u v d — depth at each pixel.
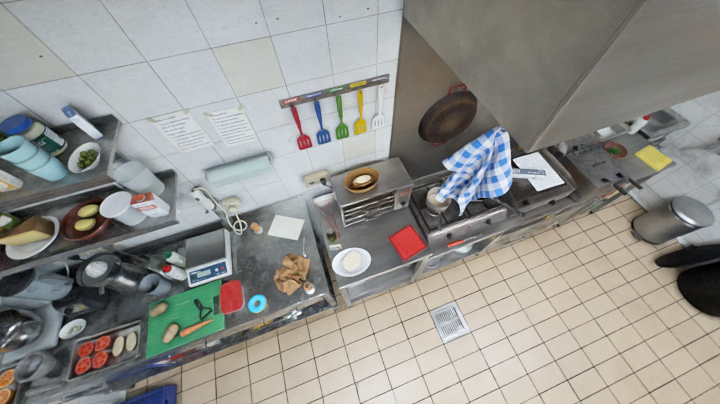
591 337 2.099
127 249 1.599
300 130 1.279
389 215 1.778
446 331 2.146
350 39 1.032
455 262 2.443
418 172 2.077
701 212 2.158
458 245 1.829
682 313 2.175
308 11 0.903
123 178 1.193
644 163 1.956
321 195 1.874
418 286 2.337
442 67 1.299
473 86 0.753
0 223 1.075
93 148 0.881
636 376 1.960
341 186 1.555
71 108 0.858
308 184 1.634
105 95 0.899
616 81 0.508
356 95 1.263
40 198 0.828
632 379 1.951
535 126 0.595
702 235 2.349
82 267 1.381
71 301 1.389
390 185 1.551
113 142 0.916
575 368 1.994
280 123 1.244
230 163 1.334
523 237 2.546
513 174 1.900
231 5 0.817
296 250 1.662
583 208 2.283
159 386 1.996
